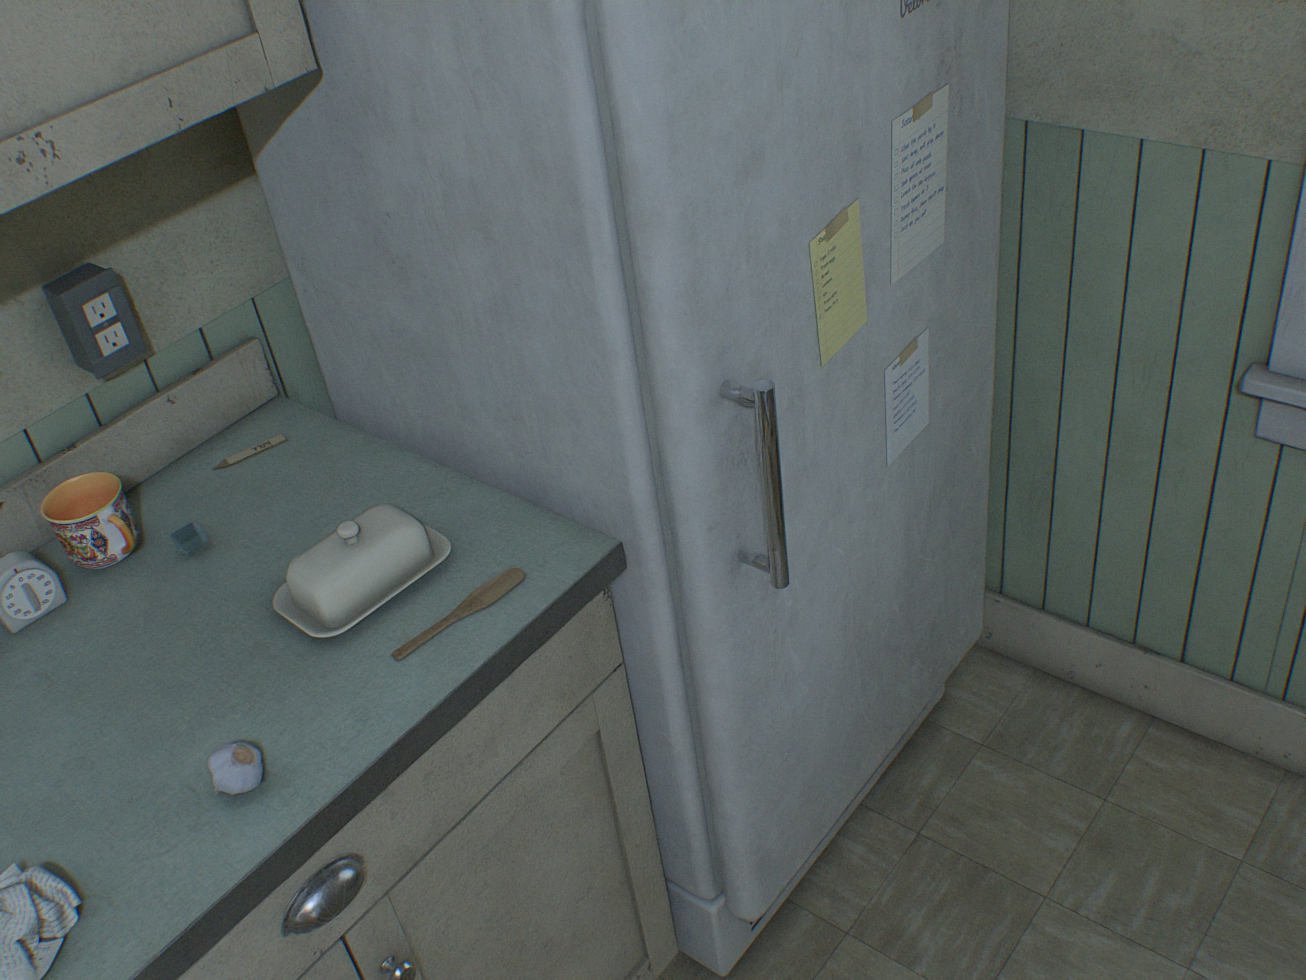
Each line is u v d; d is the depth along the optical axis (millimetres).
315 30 1314
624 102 1098
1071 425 2078
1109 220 1840
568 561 1399
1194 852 2059
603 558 1395
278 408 1727
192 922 1083
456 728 1333
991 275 1757
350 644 1336
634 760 1641
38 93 1088
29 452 1512
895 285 1539
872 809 2207
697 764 1680
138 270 1553
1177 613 2148
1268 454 1882
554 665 1437
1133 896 2011
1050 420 2100
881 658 1862
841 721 1815
